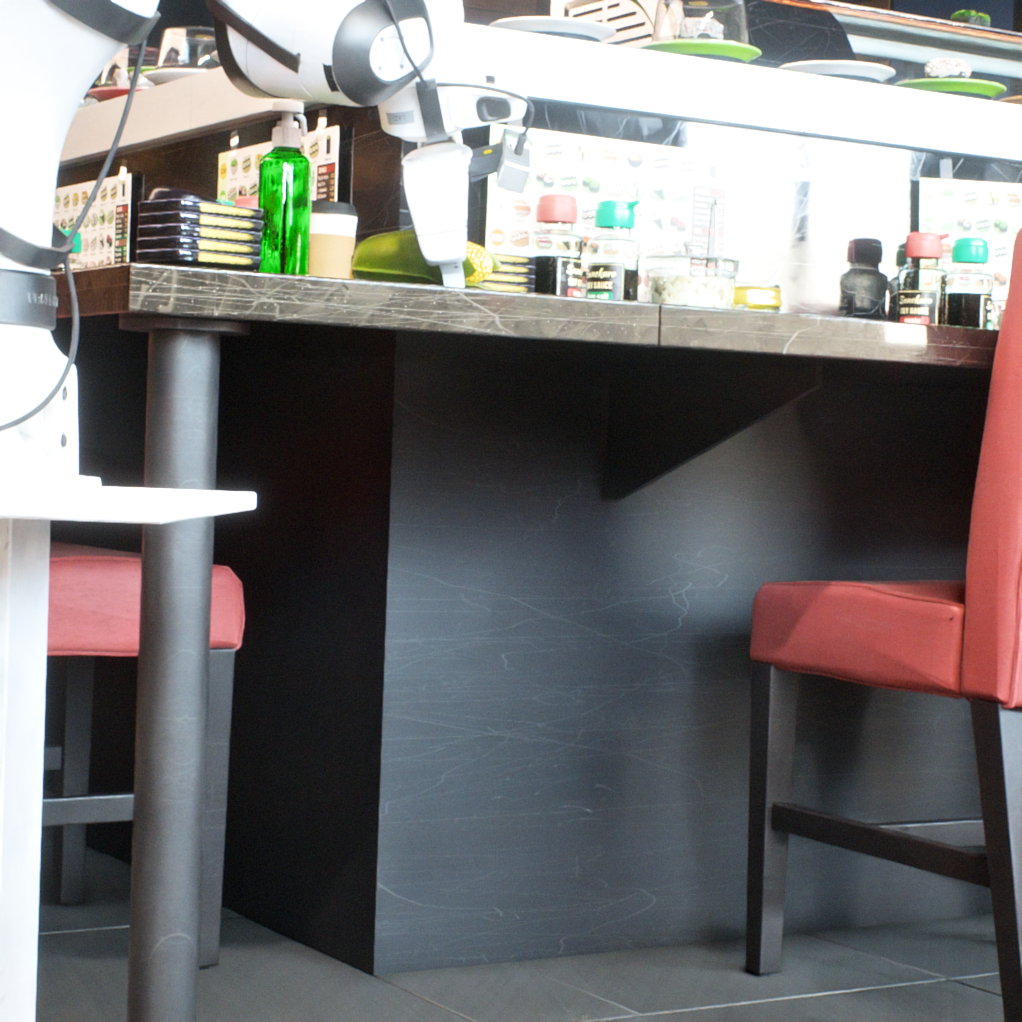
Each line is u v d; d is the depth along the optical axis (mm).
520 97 2010
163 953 1916
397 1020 2355
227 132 2919
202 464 1914
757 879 2609
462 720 2596
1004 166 2982
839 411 2860
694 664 2761
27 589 1497
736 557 2786
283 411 2771
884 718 2919
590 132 2649
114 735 3216
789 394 2377
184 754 1915
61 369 1493
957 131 2911
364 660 2582
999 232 2969
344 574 2627
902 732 2936
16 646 1474
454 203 1992
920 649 2360
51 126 1471
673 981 2575
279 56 1931
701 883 2780
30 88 1446
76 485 1463
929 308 2816
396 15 1912
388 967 2560
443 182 1996
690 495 2747
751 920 2619
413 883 2572
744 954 2729
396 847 2559
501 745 2624
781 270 2801
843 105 2814
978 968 2698
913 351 2236
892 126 2856
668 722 2745
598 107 2649
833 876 2887
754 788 2615
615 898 2716
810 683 2854
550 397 2638
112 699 3225
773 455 2809
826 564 2859
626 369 2633
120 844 3190
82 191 3324
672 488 2733
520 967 2617
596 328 2044
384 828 2550
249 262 1993
